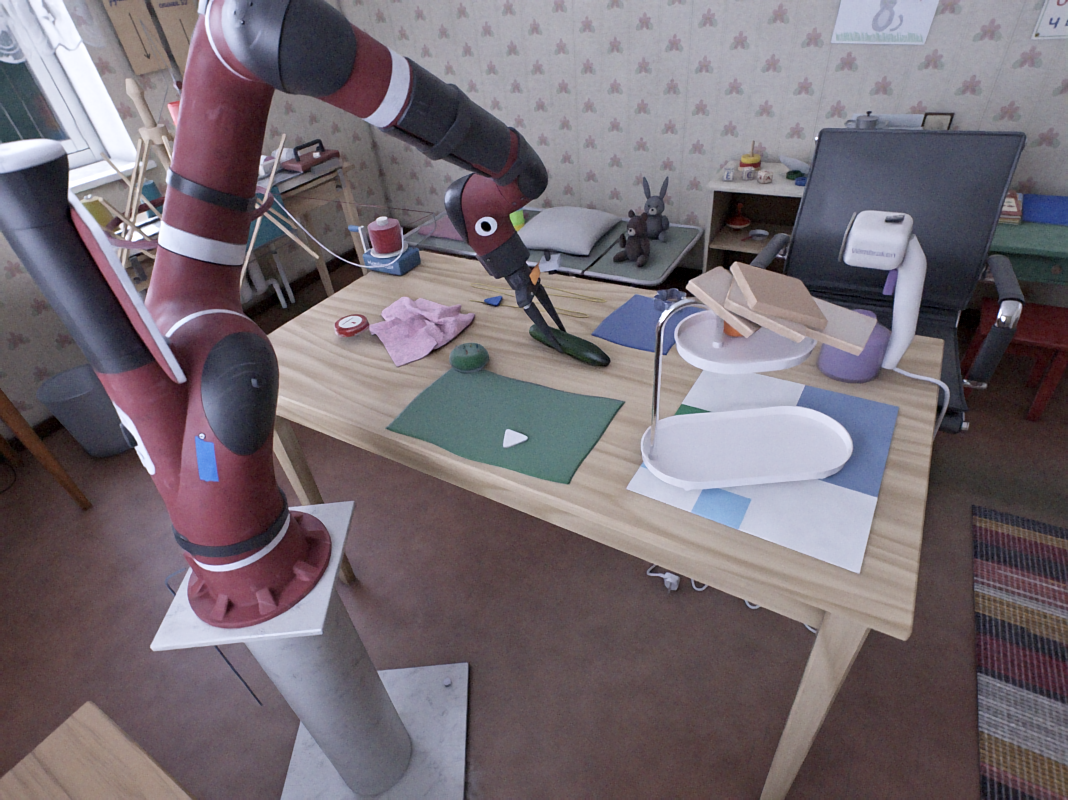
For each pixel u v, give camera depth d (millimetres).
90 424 2216
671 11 2376
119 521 2035
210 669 1563
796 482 844
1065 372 2157
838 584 714
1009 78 1988
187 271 798
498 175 884
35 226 538
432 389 1116
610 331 1217
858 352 706
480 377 1132
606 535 930
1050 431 1936
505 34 2778
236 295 855
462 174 3367
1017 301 1332
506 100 2966
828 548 752
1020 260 1869
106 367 630
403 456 1125
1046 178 2083
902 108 2175
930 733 1278
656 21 2423
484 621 1591
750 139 2491
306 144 2463
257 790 1321
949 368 1438
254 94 779
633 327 1221
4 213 527
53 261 557
